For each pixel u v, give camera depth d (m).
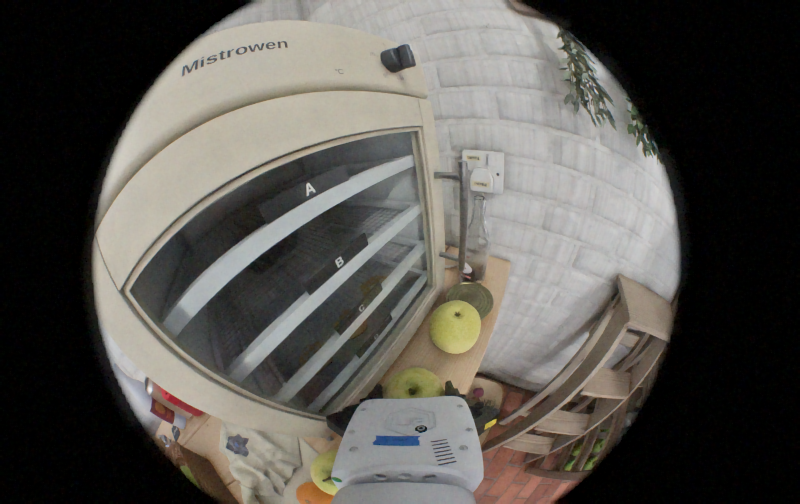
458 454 0.057
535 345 0.497
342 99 0.087
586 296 0.280
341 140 0.104
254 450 0.131
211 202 0.056
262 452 0.135
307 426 0.137
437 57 0.192
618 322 0.144
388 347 0.251
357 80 0.087
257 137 0.060
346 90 0.092
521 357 0.580
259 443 0.148
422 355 0.283
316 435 0.153
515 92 0.169
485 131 0.264
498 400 0.673
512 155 0.263
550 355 0.462
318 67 0.062
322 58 0.059
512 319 0.510
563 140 0.167
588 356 0.224
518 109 0.190
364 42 0.069
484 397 0.741
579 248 0.254
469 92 0.223
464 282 0.351
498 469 0.360
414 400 0.134
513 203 0.322
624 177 0.088
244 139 0.056
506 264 0.397
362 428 0.095
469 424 0.085
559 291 0.342
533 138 0.210
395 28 0.157
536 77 0.114
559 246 0.292
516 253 0.387
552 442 0.257
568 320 0.351
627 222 0.121
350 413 0.142
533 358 0.538
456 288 0.346
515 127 0.220
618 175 0.101
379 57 0.087
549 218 0.280
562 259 0.299
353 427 0.096
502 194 0.329
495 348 0.658
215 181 0.052
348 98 0.090
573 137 0.147
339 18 0.144
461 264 0.271
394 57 0.084
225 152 0.051
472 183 0.305
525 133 0.214
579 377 0.219
